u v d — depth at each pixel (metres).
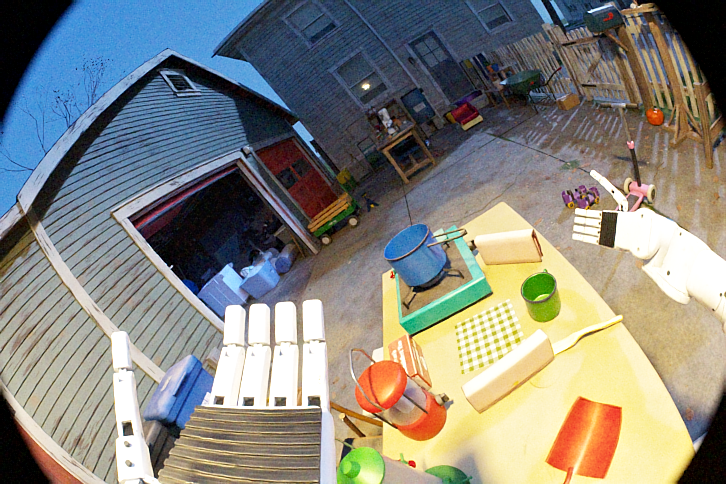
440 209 3.028
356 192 6.741
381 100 6.618
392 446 0.528
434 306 0.715
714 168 0.614
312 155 7.063
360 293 2.759
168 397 1.124
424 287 0.795
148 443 0.848
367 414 1.128
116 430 1.038
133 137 2.220
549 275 0.514
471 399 0.432
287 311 0.186
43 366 0.754
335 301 2.976
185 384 1.264
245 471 0.082
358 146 7.346
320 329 0.180
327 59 6.113
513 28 5.035
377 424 0.877
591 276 1.162
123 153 2.045
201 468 0.077
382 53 5.947
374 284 2.717
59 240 1.186
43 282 0.967
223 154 3.696
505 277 0.708
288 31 5.671
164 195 2.434
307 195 5.843
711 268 0.141
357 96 6.669
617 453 0.215
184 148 2.970
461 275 0.705
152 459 0.823
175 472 0.072
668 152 1.067
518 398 0.436
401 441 0.526
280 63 6.174
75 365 1.000
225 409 0.118
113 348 0.127
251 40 5.770
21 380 0.533
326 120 7.013
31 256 0.908
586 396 0.335
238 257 8.683
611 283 1.032
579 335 0.413
